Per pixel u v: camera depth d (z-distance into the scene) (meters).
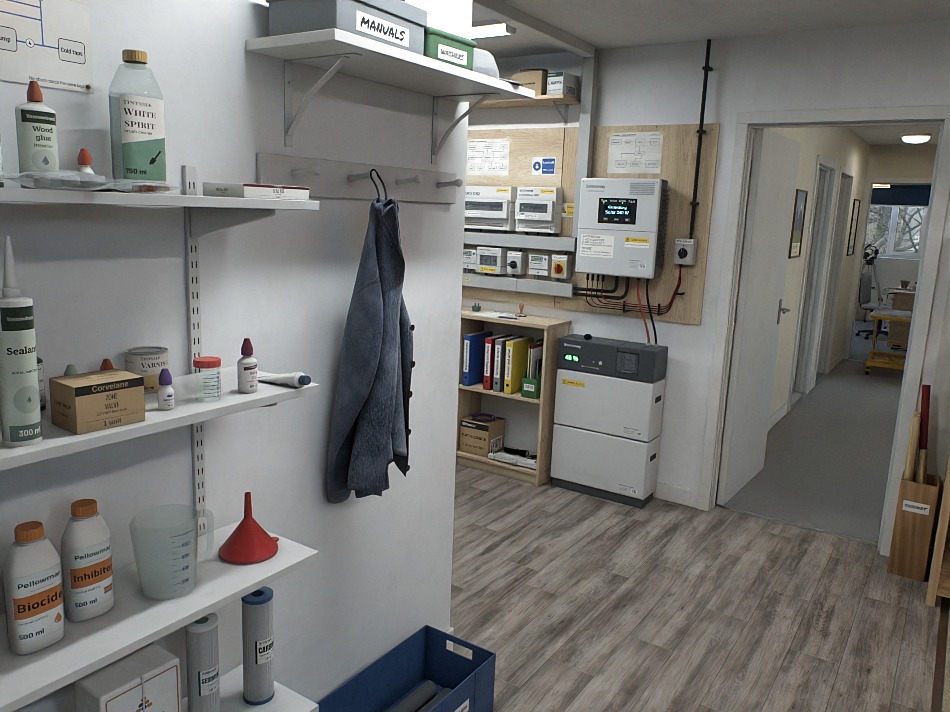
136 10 1.384
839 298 7.829
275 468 1.830
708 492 3.982
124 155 1.308
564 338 4.107
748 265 3.831
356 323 1.836
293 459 1.876
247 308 1.692
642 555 3.452
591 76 3.967
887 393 6.983
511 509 3.922
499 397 4.653
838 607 3.056
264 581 1.479
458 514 3.830
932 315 3.325
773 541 3.660
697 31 3.531
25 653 1.198
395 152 2.042
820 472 4.699
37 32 1.246
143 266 1.465
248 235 1.667
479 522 3.743
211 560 1.539
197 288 1.560
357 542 2.132
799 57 3.480
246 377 1.424
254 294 1.703
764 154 3.776
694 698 2.441
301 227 1.794
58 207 1.315
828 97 3.436
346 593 2.122
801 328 6.797
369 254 1.814
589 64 3.964
